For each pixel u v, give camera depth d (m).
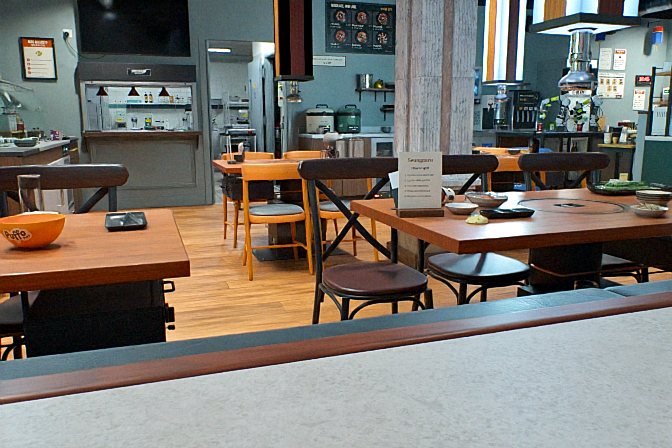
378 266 2.338
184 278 3.847
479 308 0.680
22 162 3.531
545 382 0.381
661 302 0.540
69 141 5.791
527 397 0.361
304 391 0.370
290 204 4.127
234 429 0.324
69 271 1.215
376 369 0.402
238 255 4.505
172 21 6.725
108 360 0.534
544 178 4.539
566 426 0.326
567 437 0.315
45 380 0.381
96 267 1.234
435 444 0.308
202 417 0.338
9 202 3.517
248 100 10.262
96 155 6.784
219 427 0.327
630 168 5.886
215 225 5.822
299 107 7.498
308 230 3.924
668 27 9.299
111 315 1.357
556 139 8.177
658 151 5.534
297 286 3.649
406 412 0.343
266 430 0.323
